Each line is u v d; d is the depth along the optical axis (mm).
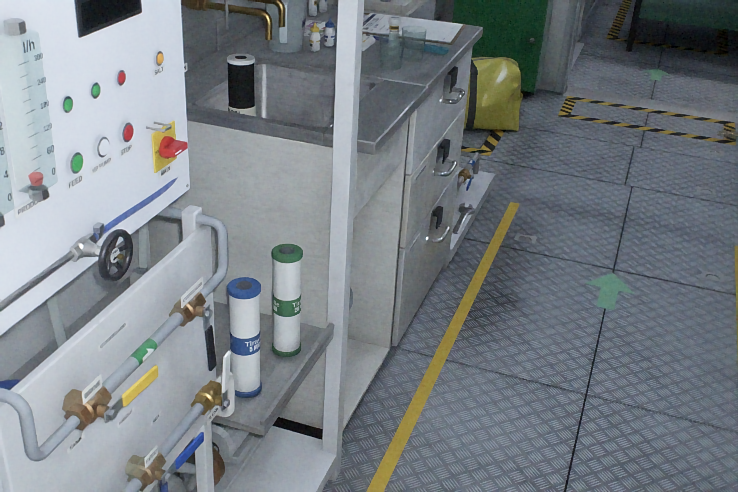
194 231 1494
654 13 5834
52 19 1064
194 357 1567
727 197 3903
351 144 1807
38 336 1822
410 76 2281
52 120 1104
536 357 2772
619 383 2678
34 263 1129
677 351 2842
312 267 2081
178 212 1505
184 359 1531
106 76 1193
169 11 1309
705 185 4004
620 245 3455
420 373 2669
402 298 2573
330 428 2176
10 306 1101
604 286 3173
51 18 1062
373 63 2361
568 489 2273
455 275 3187
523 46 4751
